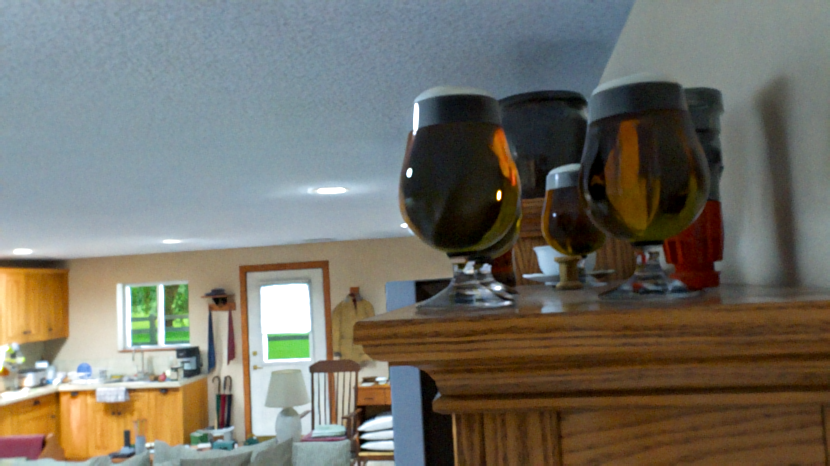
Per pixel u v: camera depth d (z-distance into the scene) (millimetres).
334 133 2063
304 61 1382
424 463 1249
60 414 7228
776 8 581
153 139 2008
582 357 397
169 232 5174
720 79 741
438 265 7249
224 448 4549
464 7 1150
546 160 1313
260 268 7540
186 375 7275
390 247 7343
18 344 7481
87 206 3419
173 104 1645
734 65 694
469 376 430
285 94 1612
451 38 1296
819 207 525
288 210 4114
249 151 2264
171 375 7060
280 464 4012
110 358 7758
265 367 7478
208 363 7510
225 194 3263
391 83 1570
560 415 431
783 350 380
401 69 1470
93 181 2685
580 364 415
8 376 7306
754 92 644
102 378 7467
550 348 390
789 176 577
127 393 7010
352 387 7308
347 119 1894
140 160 2314
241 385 7503
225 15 1127
